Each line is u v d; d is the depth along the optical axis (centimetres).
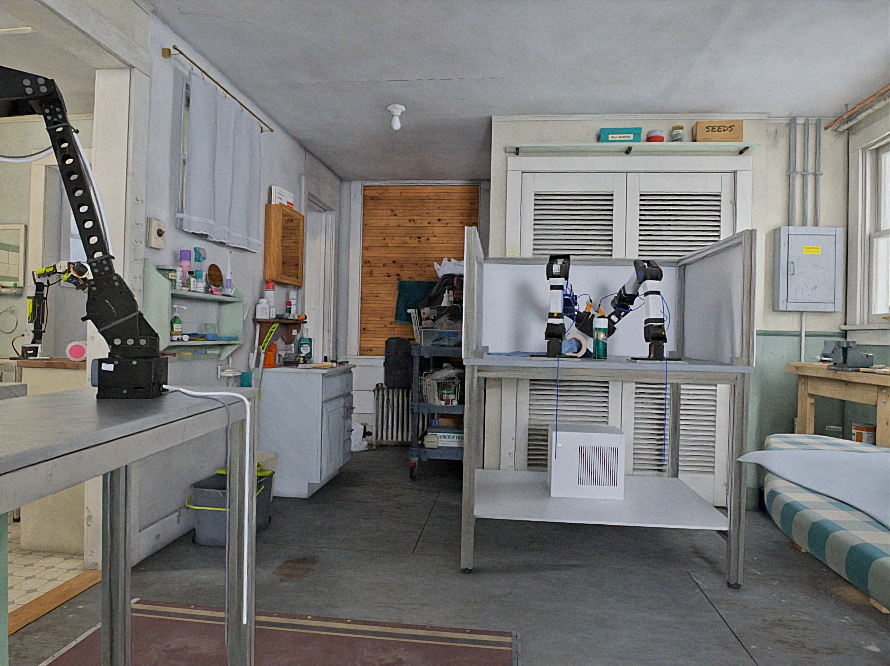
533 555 260.0
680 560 256.9
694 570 245.9
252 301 345.6
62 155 91.5
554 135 349.4
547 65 283.8
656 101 323.1
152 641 178.1
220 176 289.9
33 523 246.7
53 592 208.1
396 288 509.4
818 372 249.7
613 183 345.7
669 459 317.1
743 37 250.5
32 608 195.4
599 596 219.6
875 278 317.8
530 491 281.6
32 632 180.7
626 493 281.5
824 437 79.3
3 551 105.4
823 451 67.9
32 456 53.7
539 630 193.1
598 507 257.3
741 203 335.3
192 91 265.0
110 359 92.1
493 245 353.4
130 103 228.4
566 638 188.2
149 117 241.8
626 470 344.6
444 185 505.7
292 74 300.3
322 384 340.3
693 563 253.6
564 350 263.6
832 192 338.0
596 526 301.8
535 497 271.3
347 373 387.8
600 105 331.4
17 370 279.9
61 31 199.1
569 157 346.3
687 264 309.8
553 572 241.5
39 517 246.4
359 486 369.6
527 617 202.0
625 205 344.9
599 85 304.8
